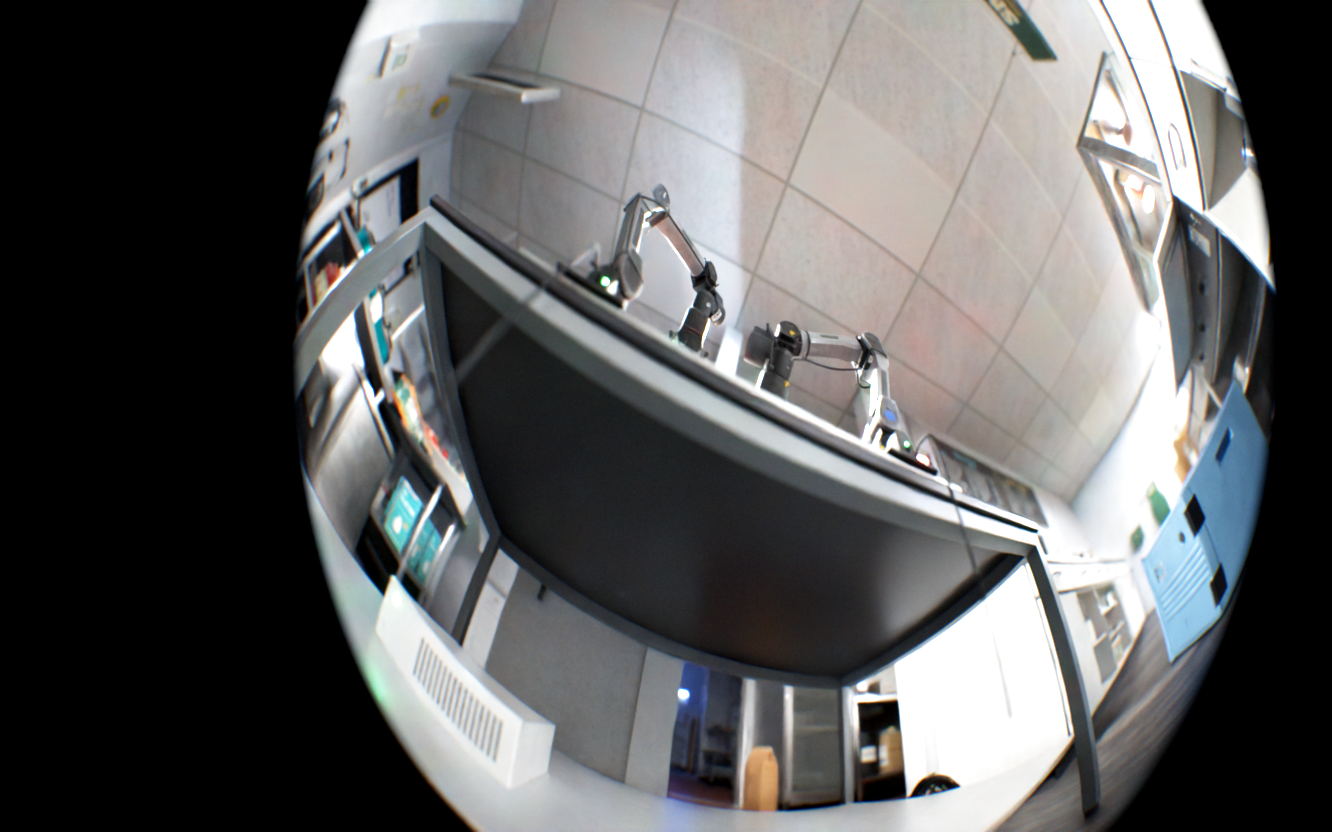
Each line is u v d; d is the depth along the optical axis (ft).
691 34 5.610
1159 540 1.341
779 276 8.051
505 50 4.887
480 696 0.434
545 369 1.373
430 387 6.688
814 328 8.629
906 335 8.647
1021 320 8.281
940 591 2.284
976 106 5.972
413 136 3.356
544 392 1.439
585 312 1.234
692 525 1.821
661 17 5.355
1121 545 8.239
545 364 1.360
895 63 5.800
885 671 9.968
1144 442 8.561
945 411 9.770
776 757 5.201
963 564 2.093
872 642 2.773
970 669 3.170
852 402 9.626
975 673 3.052
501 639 1.876
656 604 2.466
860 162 6.816
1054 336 8.459
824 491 1.445
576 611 2.781
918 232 7.426
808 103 6.323
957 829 0.518
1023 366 8.977
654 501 1.744
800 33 5.647
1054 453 10.978
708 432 1.307
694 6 5.317
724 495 1.677
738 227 7.549
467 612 1.541
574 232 7.500
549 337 1.137
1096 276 7.399
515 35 4.773
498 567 7.517
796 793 4.255
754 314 8.497
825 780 5.413
